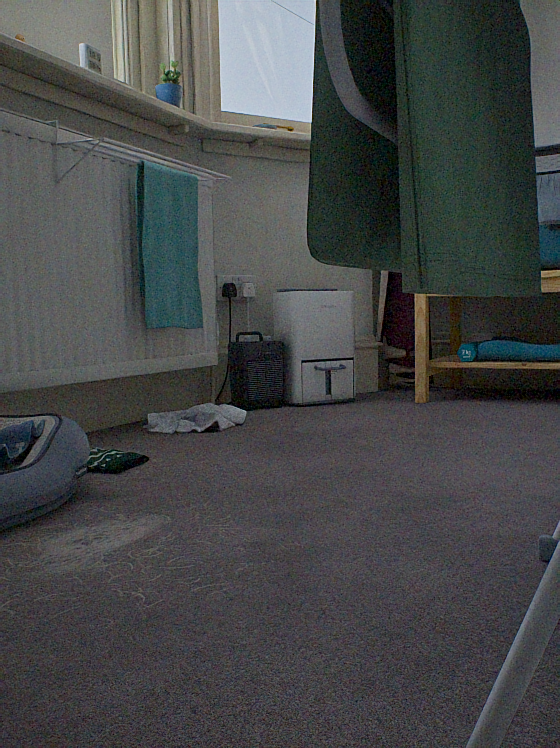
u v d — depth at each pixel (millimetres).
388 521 994
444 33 432
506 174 661
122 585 776
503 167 644
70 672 587
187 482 1256
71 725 510
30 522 1027
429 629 652
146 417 2057
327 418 1995
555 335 2566
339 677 569
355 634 645
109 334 1741
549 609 310
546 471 1281
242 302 2385
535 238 725
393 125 414
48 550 900
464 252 525
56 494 1061
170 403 2159
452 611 690
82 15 1851
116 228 1759
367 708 524
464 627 655
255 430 1813
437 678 564
